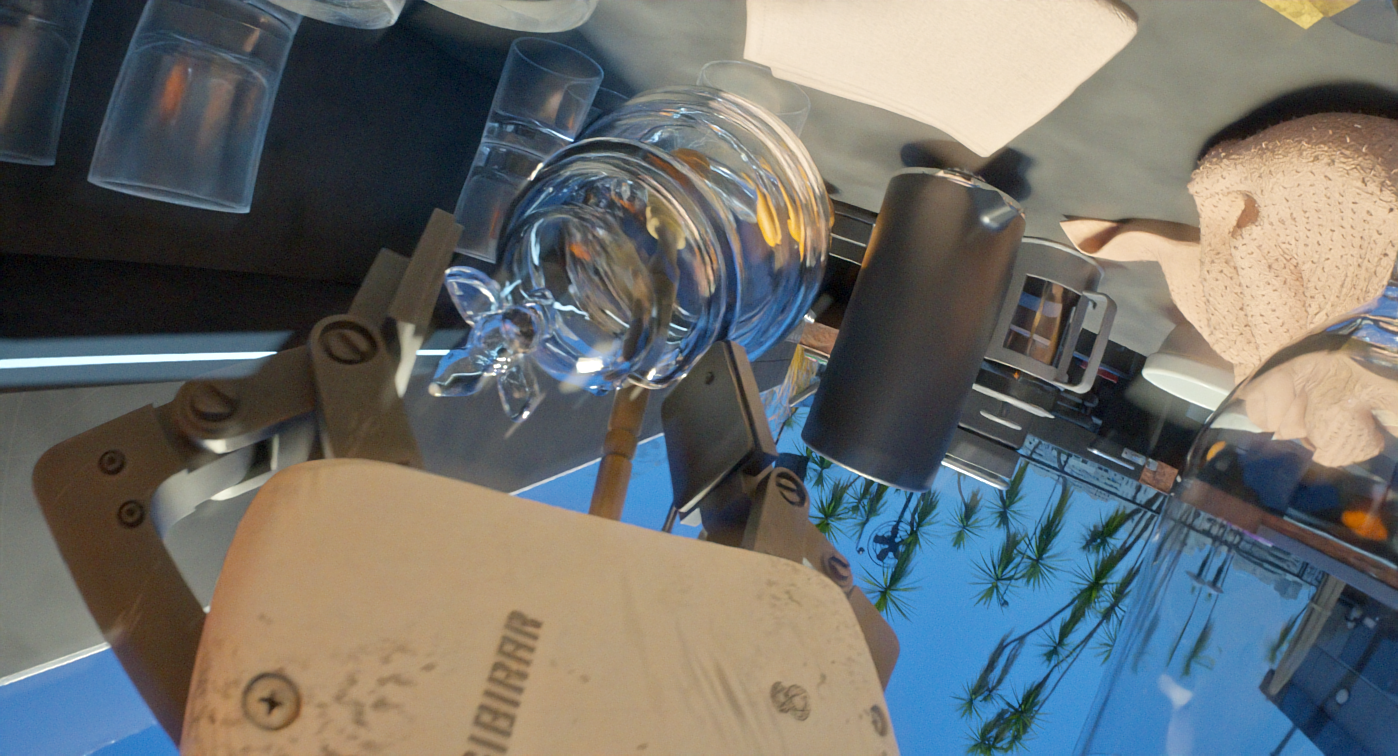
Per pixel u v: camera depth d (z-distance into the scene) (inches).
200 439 2.15
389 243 18.89
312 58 12.76
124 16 7.35
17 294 5.62
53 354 4.81
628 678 2.17
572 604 2.31
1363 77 2.97
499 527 2.42
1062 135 9.19
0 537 3.15
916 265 12.56
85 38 6.74
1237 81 4.78
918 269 12.53
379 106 15.85
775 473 4.61
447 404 10.52
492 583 2.17
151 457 1.98
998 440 20.63
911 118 11.84
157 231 10.59
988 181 13.27
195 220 11.56
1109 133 8.14
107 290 7.74
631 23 11.80
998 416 17.36
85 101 7.44
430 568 2.05
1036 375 15.86
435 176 19.65
